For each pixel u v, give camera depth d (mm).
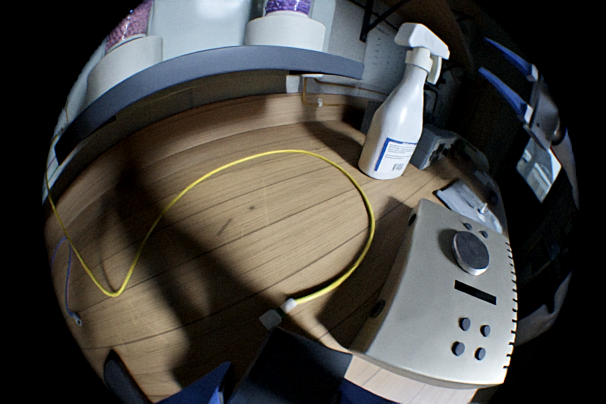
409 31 75
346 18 180
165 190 158
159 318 72
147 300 77
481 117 685
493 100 500
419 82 124
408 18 175
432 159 266
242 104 234
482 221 192
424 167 267
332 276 122
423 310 74
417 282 90
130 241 103
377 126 171
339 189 192
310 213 162
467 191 239
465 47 147
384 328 72
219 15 60
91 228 86
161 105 152
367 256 137
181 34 55
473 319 56
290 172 203
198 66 51
